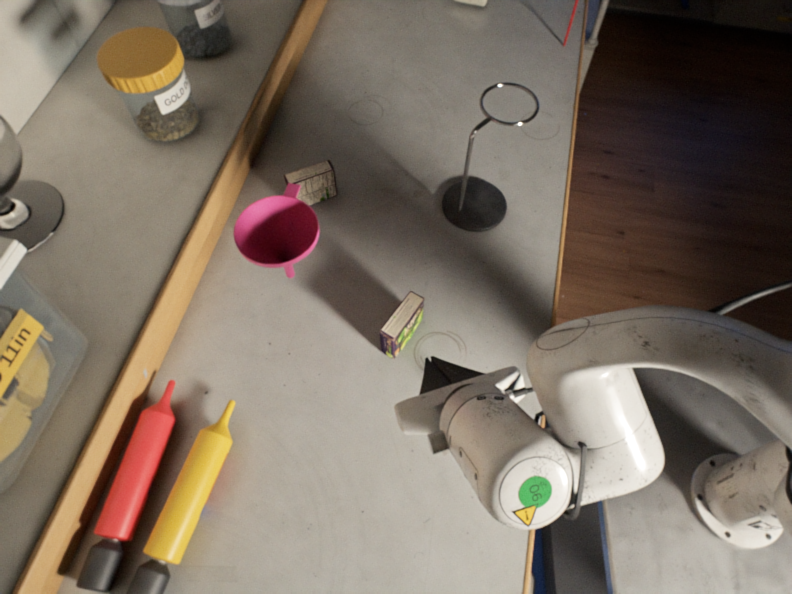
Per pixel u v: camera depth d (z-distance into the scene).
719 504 0.780
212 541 0.793
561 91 1.228
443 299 0.980
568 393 0.418
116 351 0.452
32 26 0.558
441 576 0.773
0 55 0.529
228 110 0.581
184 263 0.499
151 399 0.892
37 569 0.382
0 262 0.340
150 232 0.508
